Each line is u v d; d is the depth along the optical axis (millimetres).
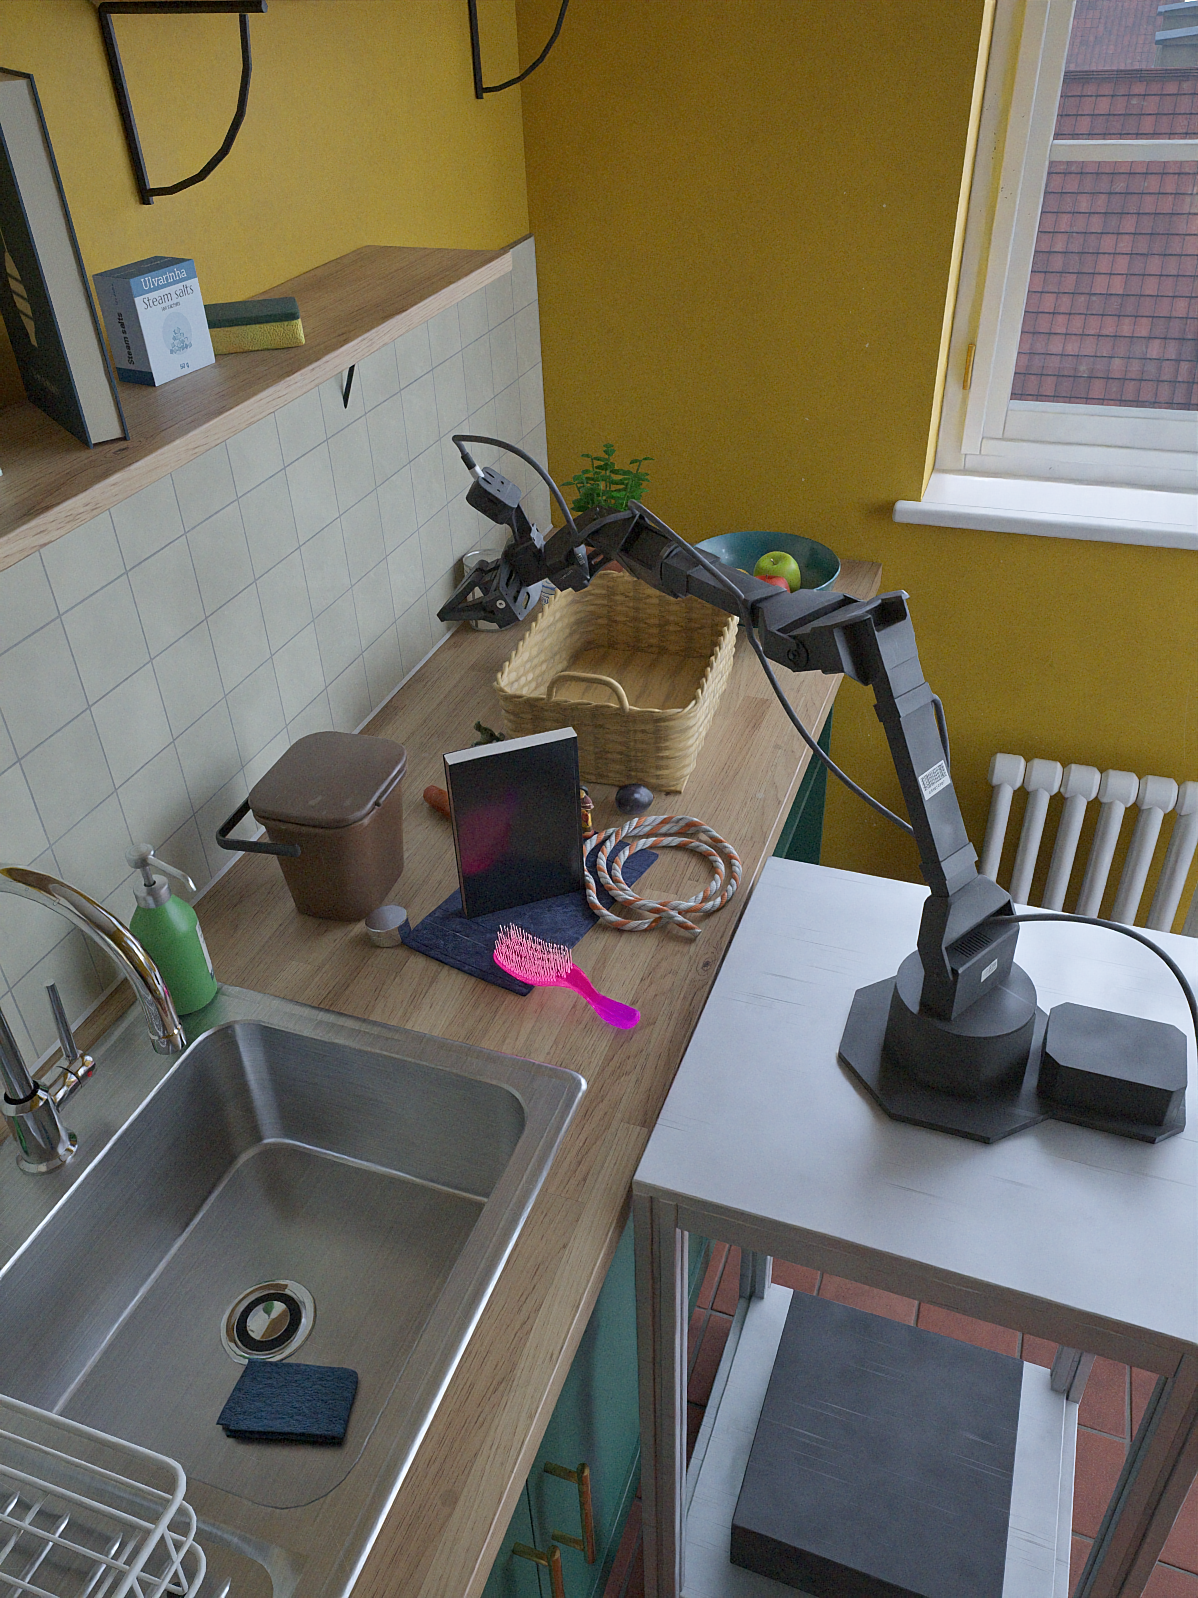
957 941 1100
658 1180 1075
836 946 1308
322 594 1610
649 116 1880
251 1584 865
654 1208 1101
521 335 2054
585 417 2182
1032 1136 1099
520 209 1992
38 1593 843
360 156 1543
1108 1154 1081
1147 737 2156
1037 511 2006
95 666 1238
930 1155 1086
